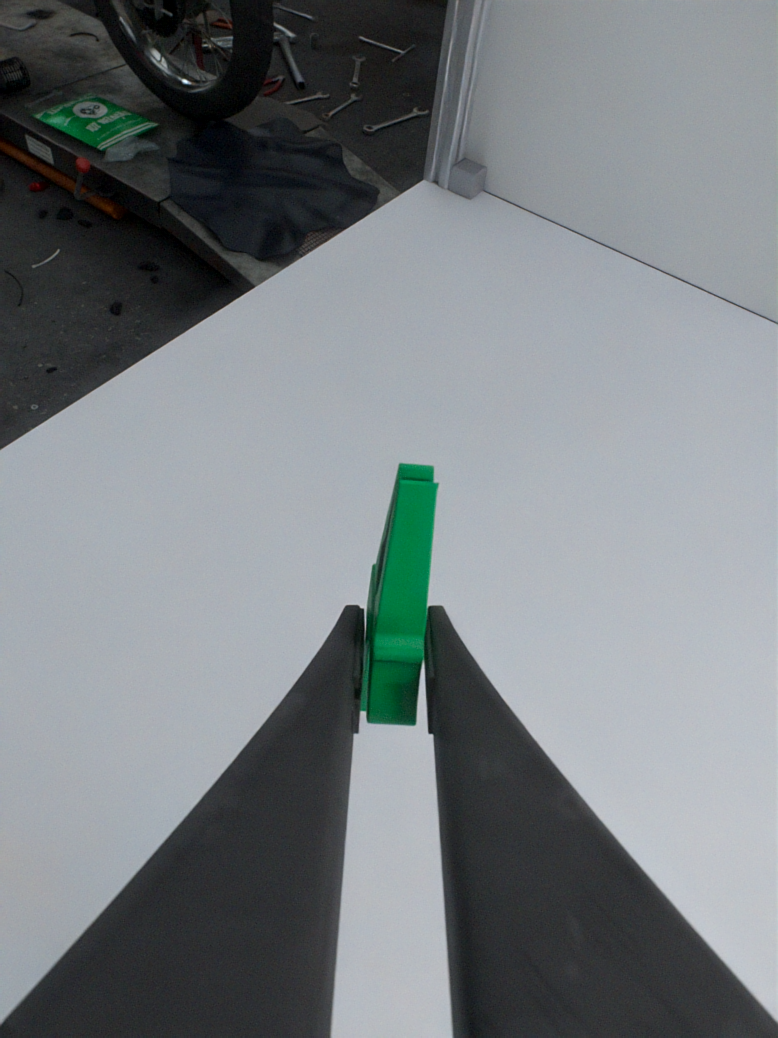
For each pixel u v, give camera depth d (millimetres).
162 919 107
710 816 447
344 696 160
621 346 711
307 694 161
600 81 722
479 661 495
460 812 128
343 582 521
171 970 99
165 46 2843
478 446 613
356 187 2181
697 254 764
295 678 475
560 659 501
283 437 598
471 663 173
